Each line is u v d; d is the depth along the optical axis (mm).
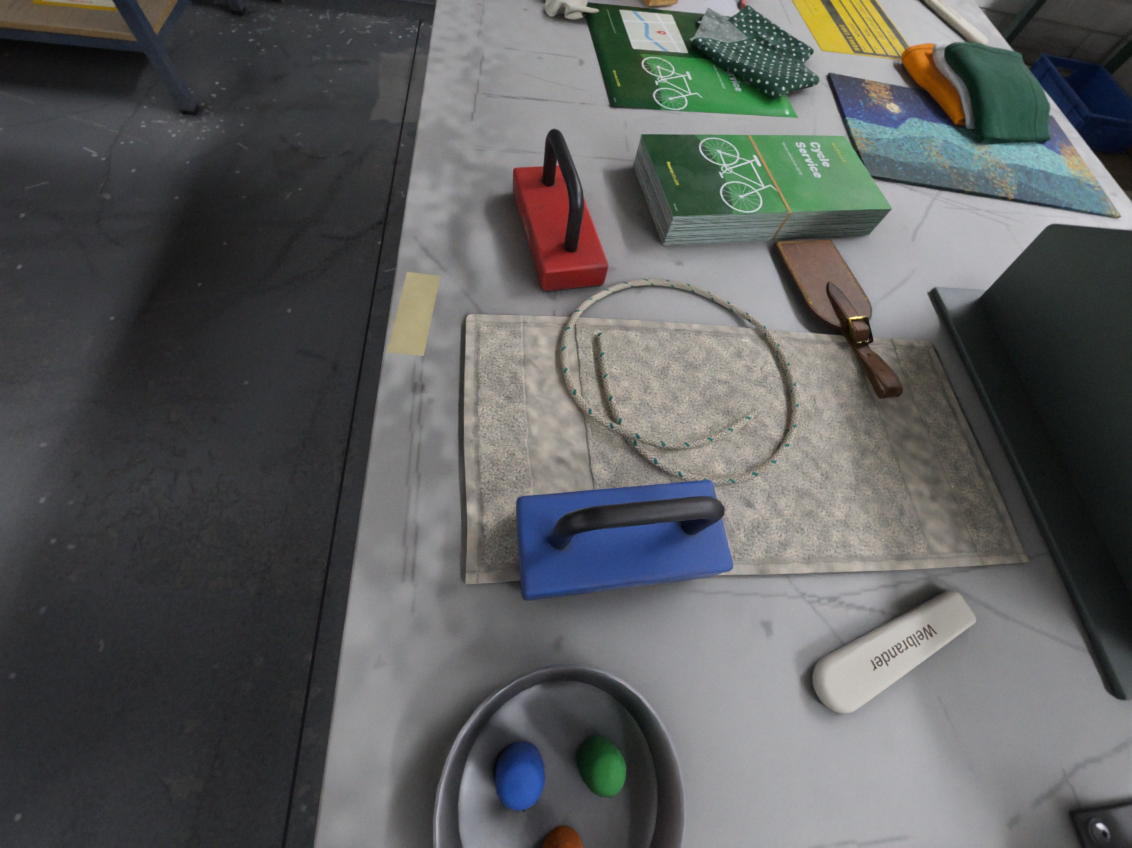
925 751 250
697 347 339
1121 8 1925
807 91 520
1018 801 246
